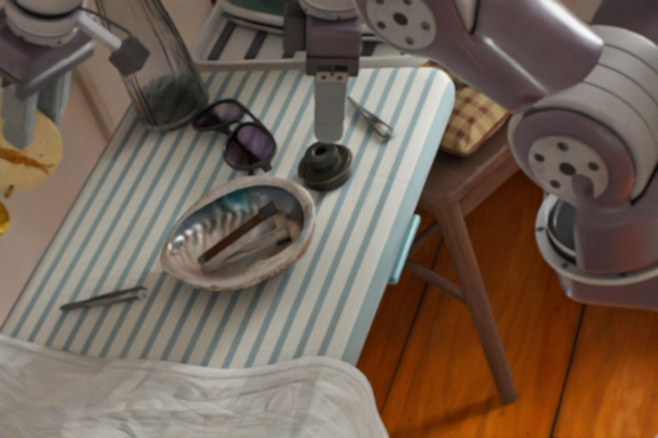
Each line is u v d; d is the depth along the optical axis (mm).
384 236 1402
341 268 1386
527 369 2359
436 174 2057
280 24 1692
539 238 1158
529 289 2480
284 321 1358
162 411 1317
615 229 1067
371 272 1373
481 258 2563
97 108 1927
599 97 1023
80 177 1917
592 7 2454
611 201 1060
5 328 1463
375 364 2461
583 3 2453
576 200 1072
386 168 1468
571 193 1069
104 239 1516
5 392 1393
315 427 1252
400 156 1475
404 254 1476
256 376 1312
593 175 1044
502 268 2532
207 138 1587
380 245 1394
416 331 2486
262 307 1379
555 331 2398
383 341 2492
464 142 2028
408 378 2418
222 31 1746
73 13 1287
